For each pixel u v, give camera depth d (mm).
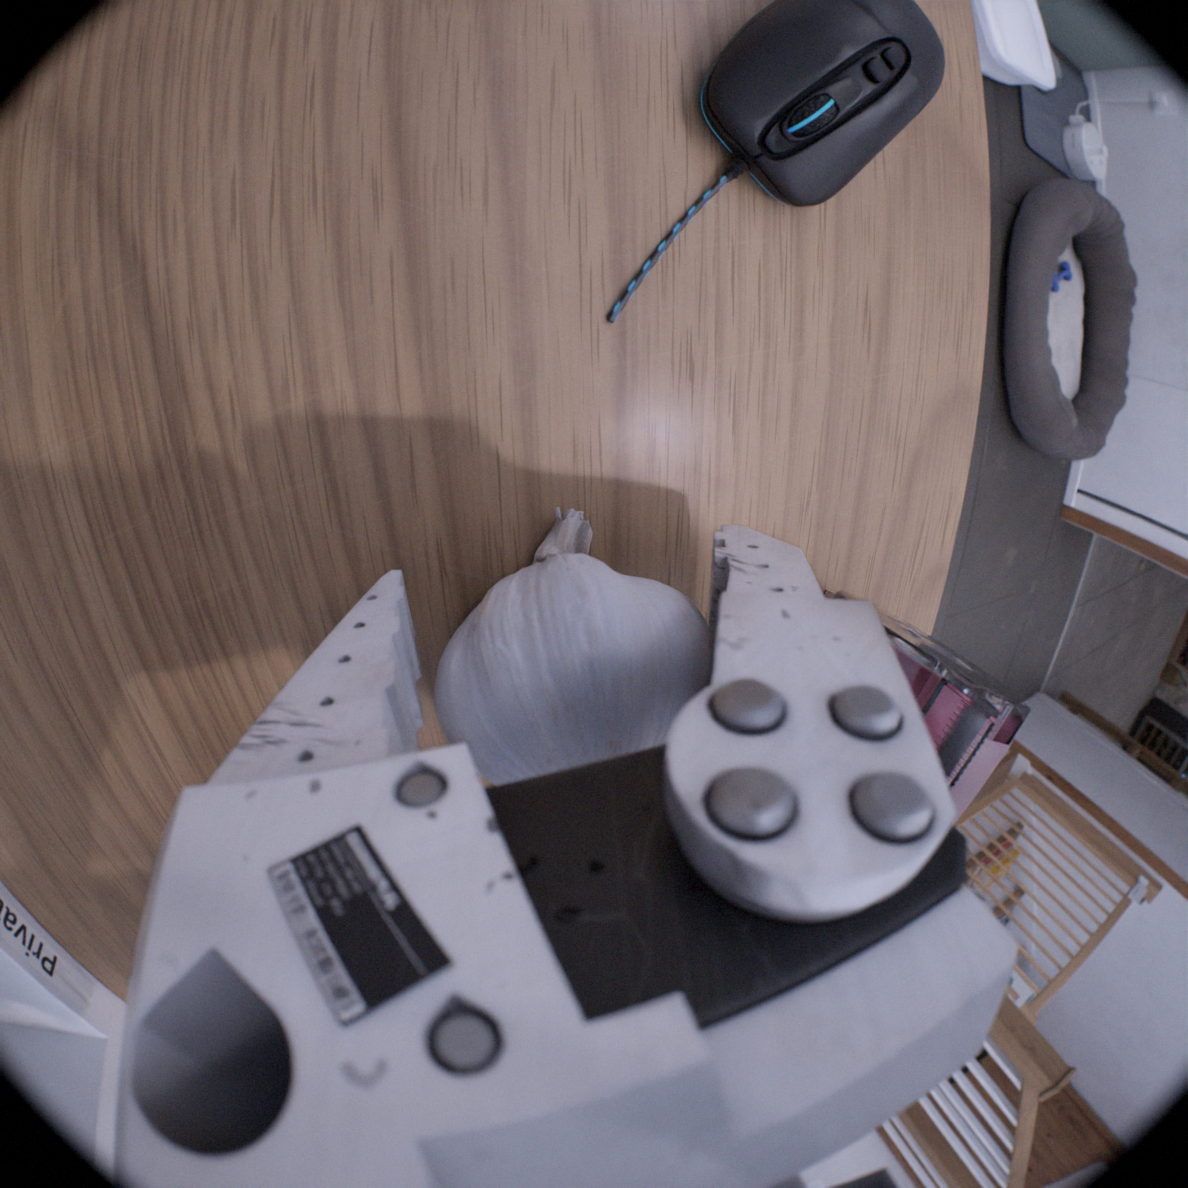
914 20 61
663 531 122
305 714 57
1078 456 1144
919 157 101
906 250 112
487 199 81
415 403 93
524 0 64
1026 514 1427
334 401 88
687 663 87
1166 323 962
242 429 84
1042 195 849
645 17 71
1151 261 933
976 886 1670
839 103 73
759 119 78
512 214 84
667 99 81
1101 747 1661
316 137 66
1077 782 1527
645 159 86
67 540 76
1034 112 836
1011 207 949
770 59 70
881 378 125
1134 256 983
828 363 118
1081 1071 1176
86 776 94
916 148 100
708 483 121
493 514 107
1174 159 693
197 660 96
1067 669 2126
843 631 52
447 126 73
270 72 57
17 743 83
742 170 88
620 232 92
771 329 110
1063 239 856
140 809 103
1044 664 1948
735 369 111
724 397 113
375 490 97
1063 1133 998
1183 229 781
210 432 81
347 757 51
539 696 78
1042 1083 716
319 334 82
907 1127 1148
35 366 61
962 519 1304
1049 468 1392
